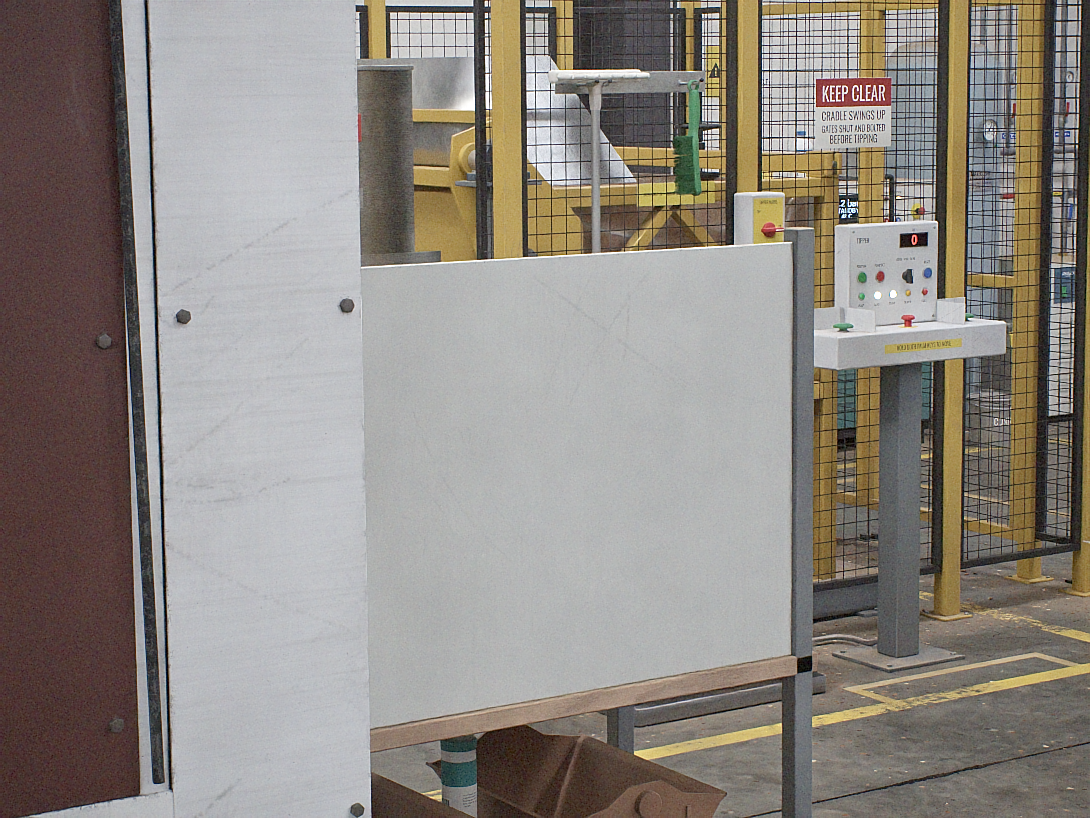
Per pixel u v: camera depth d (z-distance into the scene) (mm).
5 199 1802
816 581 7885
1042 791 5954
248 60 1896
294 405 1951
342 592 1994
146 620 1892
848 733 6485
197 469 1910
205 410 1908
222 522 1927
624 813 3592
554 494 3386
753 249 3533
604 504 3435
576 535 3414
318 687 1991
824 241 7911
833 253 7436
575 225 7344
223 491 1924
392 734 3272
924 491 10189
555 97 7473
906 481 7201
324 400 1966
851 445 11454
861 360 6981
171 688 1918
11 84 1795
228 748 1951
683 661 3543
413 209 7023
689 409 3500
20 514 1835
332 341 1964
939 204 7646
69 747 1878
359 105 6889
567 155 7437
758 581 3605
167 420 1891
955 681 7026
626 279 3414
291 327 1942
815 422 8023
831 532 7552
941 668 7180
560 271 3351
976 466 10817
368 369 3200
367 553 3230
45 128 1813
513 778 3957
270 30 1904
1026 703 6777
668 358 3469
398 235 7005
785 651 3648
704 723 6596
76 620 1869
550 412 3367
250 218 1912
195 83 1874
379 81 6917
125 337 1867
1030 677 7062
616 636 3471
